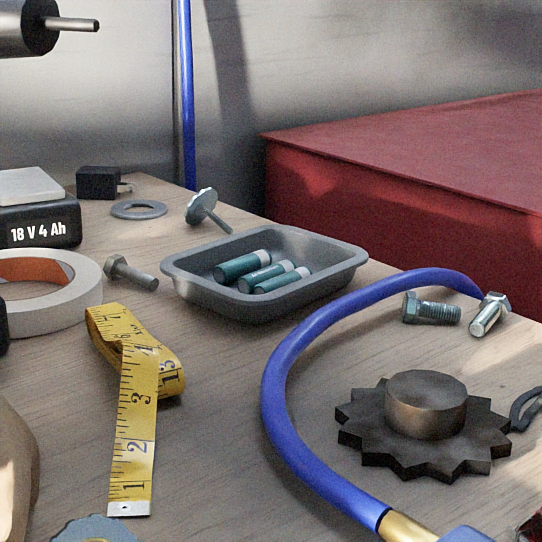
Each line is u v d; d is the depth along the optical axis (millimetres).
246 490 377
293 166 927
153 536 345
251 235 630
